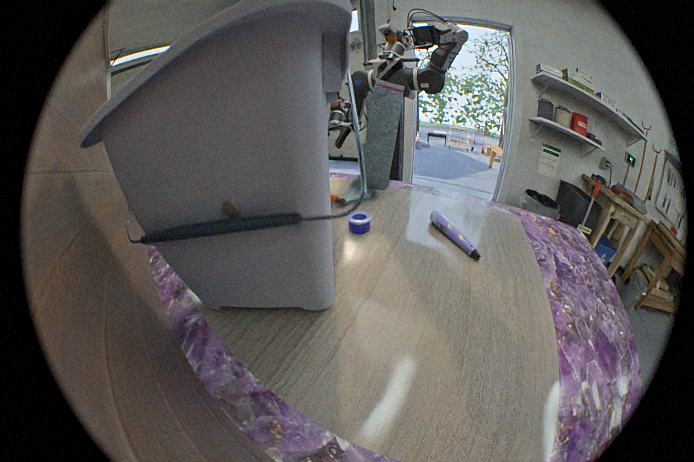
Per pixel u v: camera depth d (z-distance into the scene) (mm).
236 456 58
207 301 240
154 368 77
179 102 81
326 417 141
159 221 140
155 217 136
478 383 150
